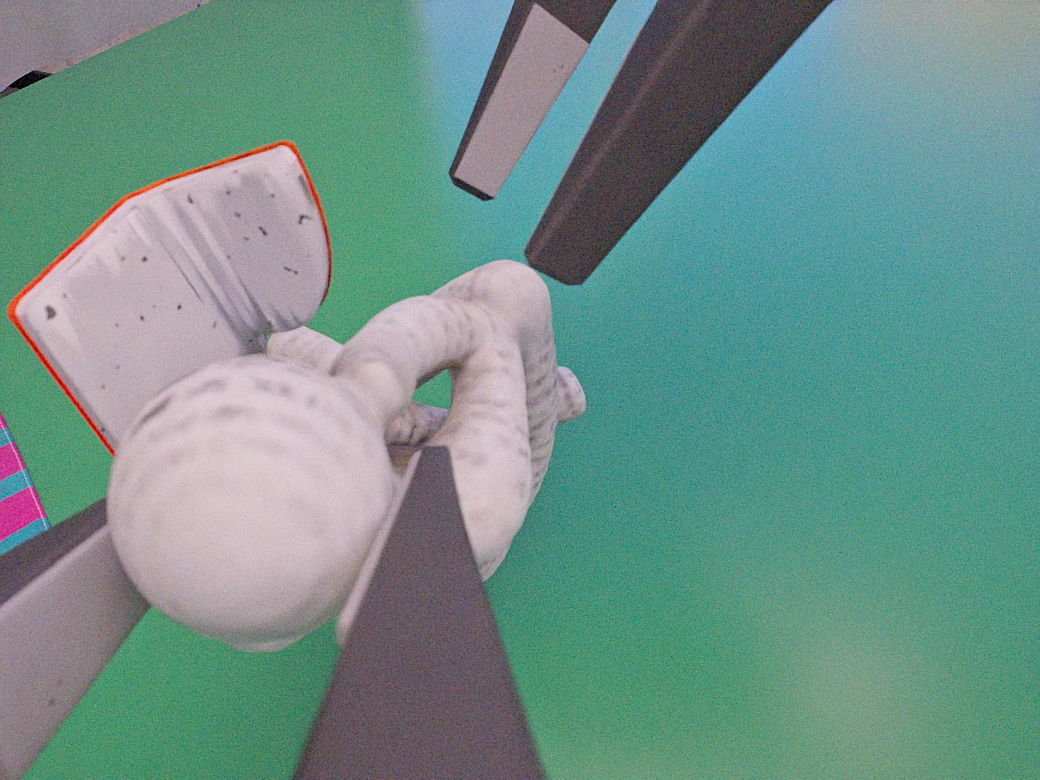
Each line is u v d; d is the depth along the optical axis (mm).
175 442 68
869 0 680
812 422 315
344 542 72
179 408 70
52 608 71
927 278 380
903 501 283
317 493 70
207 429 68
